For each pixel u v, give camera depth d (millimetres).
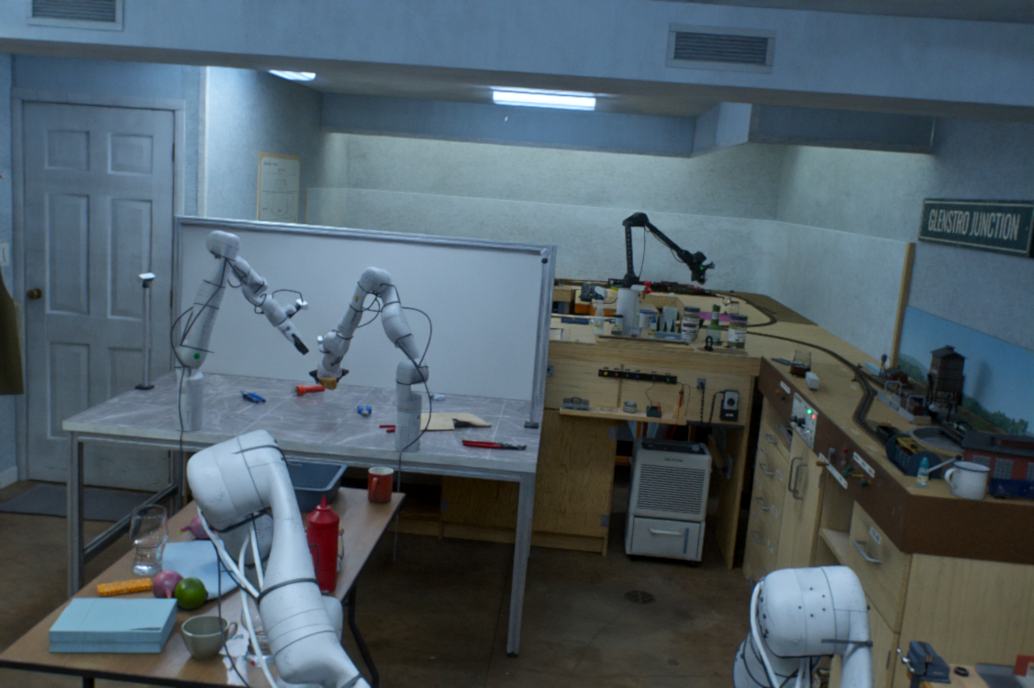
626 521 4623
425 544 4530
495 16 2666
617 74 2665
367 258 4287
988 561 2370
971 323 3537
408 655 3468
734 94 2846
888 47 2596
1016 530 2347
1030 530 2345
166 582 2141
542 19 2657
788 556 3572
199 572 2298
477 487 4522
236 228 4304
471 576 4202
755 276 7311
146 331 3988
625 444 5754
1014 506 2338
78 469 3502
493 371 4334
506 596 4025
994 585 2379
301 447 3415
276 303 3762
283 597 1010
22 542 4206
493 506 4531
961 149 3774
